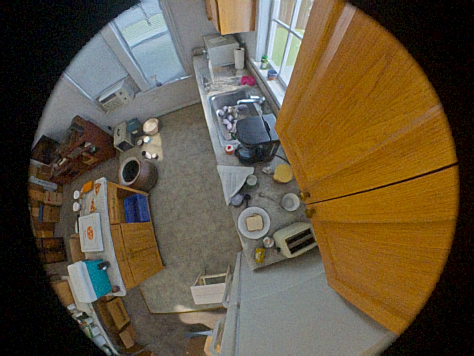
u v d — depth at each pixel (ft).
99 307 3.954
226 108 4.294
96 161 6.215
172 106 7.010
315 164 1.143
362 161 0.640
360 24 0.257
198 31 3.520
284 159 3.448
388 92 0.347
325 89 0.702
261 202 3.245
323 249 1.351
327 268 1.322
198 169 6.548
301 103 1.036
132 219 5.326
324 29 0.438
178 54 4.328
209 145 6.808
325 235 1.287
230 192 3.287
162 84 5.382
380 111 0.428
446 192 0.214
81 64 2.279
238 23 2.294
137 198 5.651
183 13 2.593
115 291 2.523
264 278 2.579
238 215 3.184
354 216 0.808
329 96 0.699
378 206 0.592
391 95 0.341
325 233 1.288
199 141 6.862
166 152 6.755
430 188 0.286
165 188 6.359
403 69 0.230
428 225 0.312
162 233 5.917
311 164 1.204
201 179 6.446
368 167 0.609
